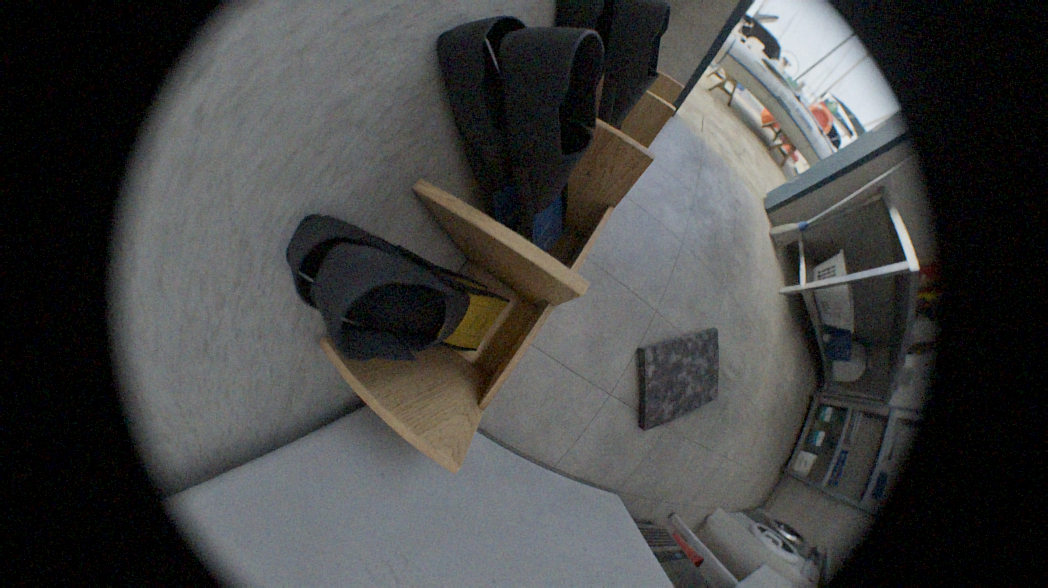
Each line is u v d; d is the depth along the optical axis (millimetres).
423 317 248
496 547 171
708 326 598
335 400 263
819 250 418
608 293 607
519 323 551
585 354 581
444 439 200
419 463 277
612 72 186
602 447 539
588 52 99
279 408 126
